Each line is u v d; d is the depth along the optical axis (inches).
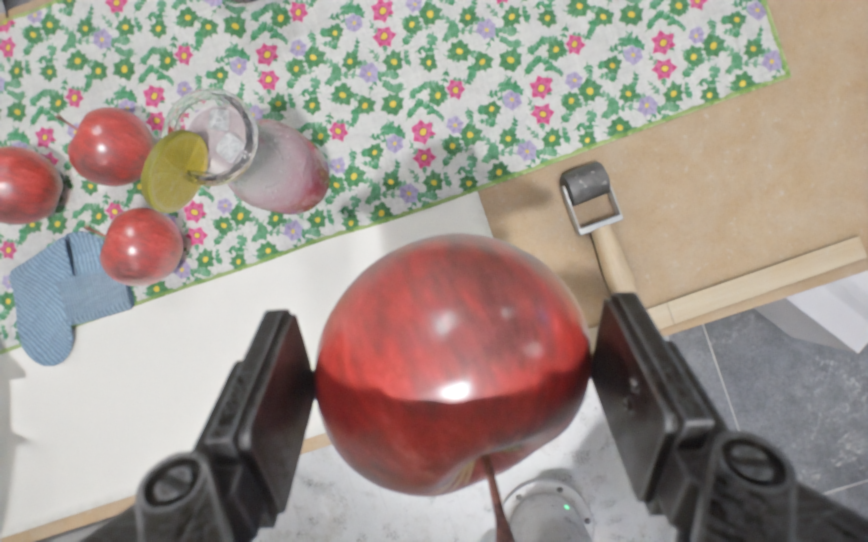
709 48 18.28
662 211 18.56
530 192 18.80
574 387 4.32
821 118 18.19
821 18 18.11
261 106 19.21
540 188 18.77
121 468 19.87
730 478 2.95
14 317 19.92
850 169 18.18
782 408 49.10
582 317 4.67
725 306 18.37
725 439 3.17
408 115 18.92
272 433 3.87
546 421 4.17
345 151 19.08
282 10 18.97
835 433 48.88
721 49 18.27
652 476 3.64
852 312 40.72
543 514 22.18
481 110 18.78
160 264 17.54
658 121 18.45
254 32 19.13
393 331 4.09
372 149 19.02
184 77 19.34
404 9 18.84
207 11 19.16
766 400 49.16
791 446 49.13
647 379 3.59
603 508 24.31
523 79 18.68
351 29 18.96
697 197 18.48
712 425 3.20
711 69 18.32
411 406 3.90
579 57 18.53
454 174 18.88
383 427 4.01
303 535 25.12
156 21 19.35
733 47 18.24
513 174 18.77
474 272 4.24
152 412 19.75
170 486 3.21
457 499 24.67
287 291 19.36
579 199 17.61
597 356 4.80
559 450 24.35
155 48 19.32
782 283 18.24
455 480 4.66
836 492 49.00
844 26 18.08
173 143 10.96
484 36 18.72
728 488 2.89
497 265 4.36
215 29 19.08
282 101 19.16
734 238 18.44
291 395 4.37
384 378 3.99
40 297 19.54
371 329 4.21
